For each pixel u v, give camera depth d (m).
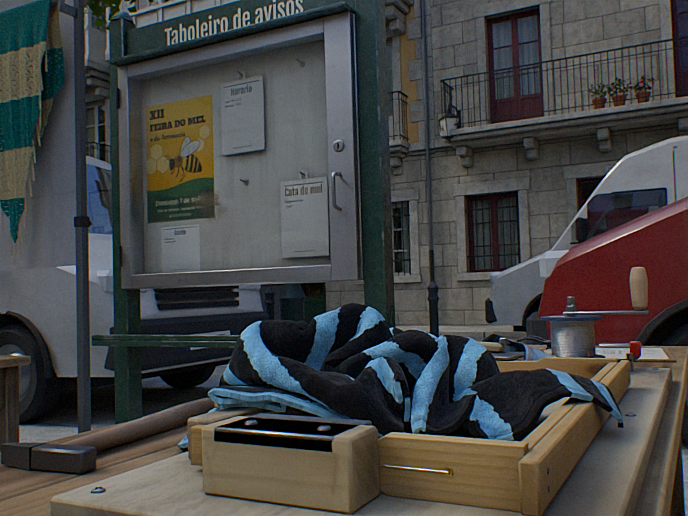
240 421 0.415
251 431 0.387
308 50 1.854
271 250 1.894
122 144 2.067
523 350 0.981
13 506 0.450
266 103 1.913
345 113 1.716
